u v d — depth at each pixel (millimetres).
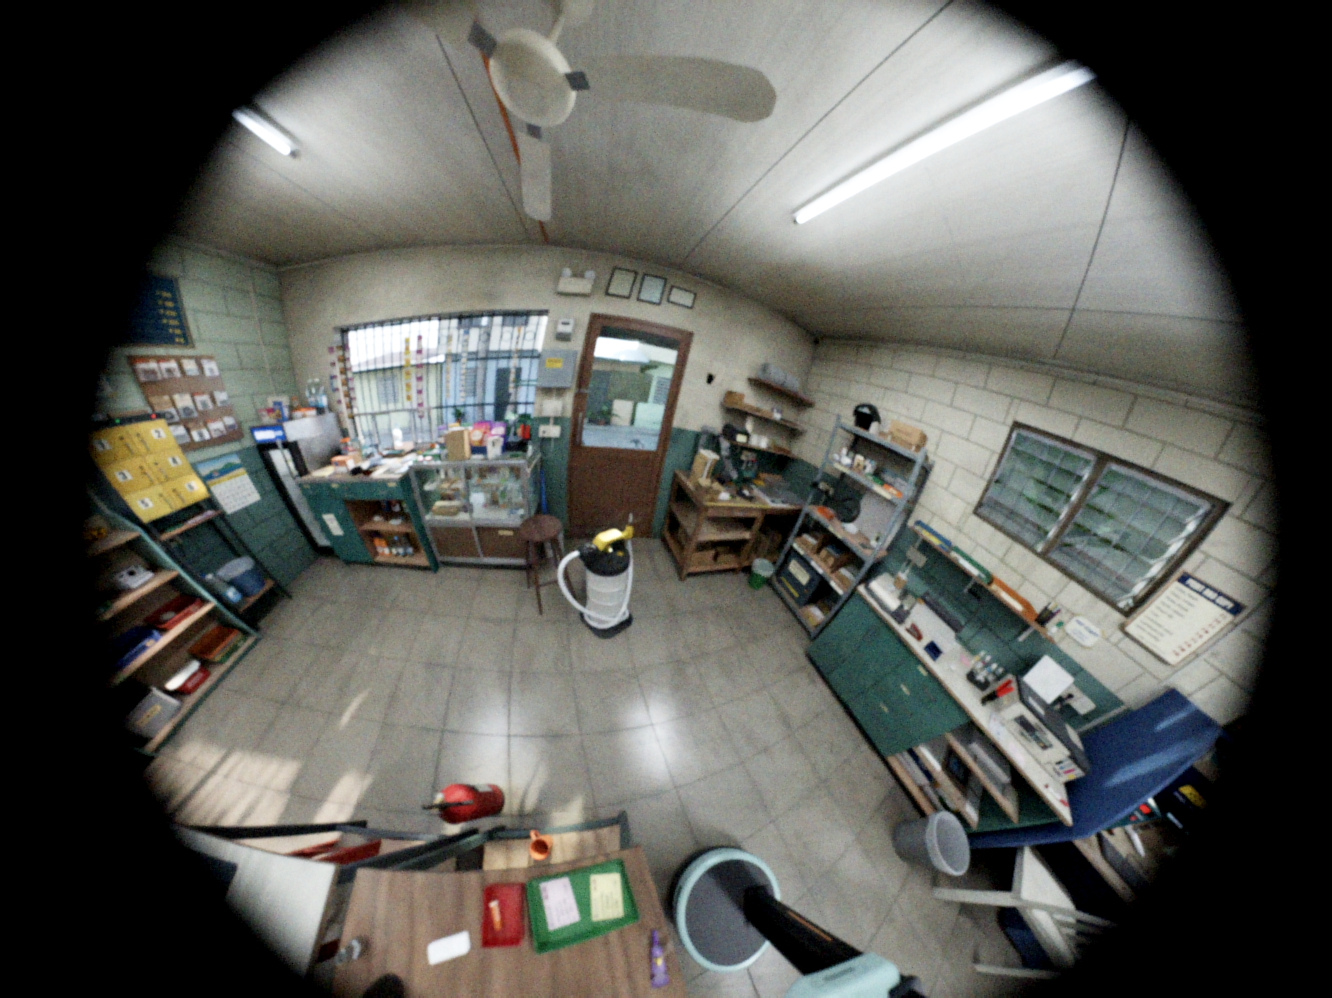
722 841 423
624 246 980
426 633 874
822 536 1793
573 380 1551
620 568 1261
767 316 1683
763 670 1422
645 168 341
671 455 2193
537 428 1637
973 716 354
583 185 404
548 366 1345
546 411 1564
